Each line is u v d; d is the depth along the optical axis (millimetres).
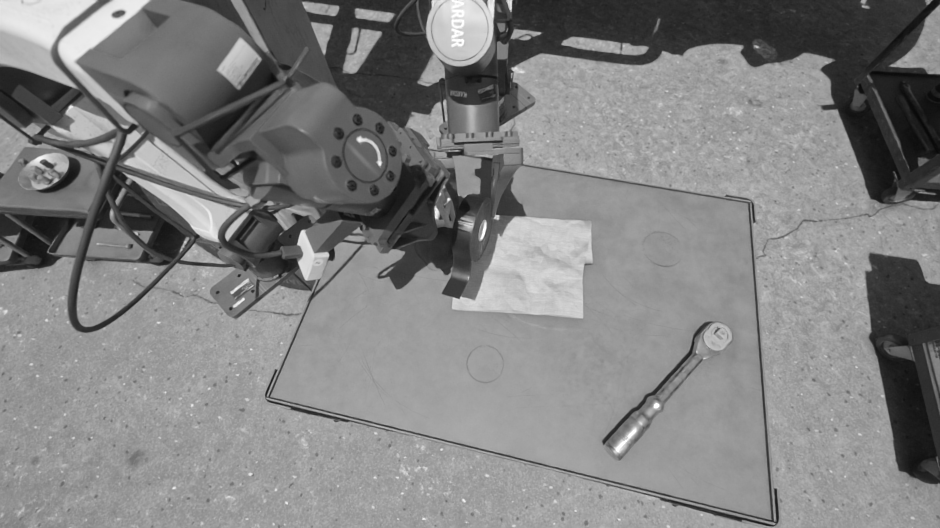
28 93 339
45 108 350
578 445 549
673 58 2087
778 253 1596
